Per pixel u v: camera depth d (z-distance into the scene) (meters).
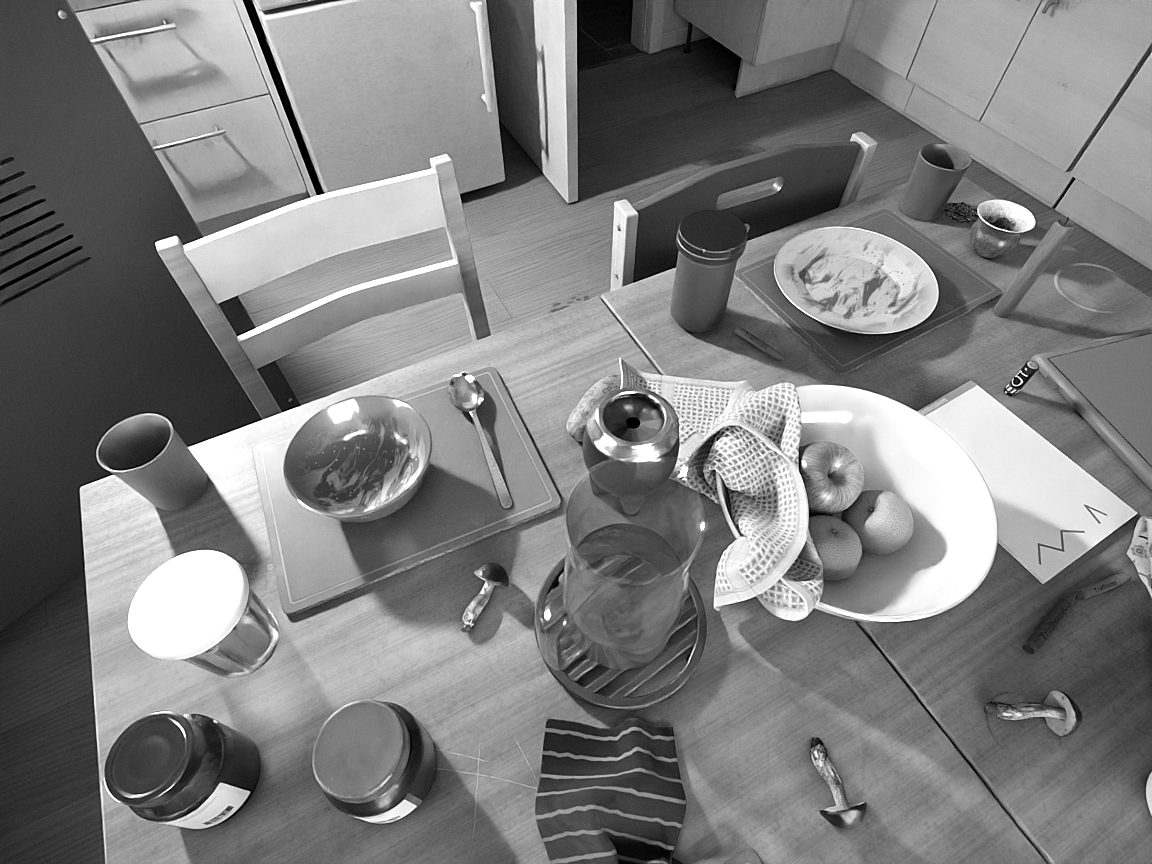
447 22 1.789
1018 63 2.059
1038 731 0.548
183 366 1.283
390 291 1.012
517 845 0.503
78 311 1.079
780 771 0.532
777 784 0.526
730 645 0.593
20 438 1.110
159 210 1.097
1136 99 1.822
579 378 0.786
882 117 2.554
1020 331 0.825
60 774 1.205
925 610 0.530
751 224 1.032
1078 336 0.819
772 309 0.845
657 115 2.580
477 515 0.669
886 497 0.607
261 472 0.703
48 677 1.310
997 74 2.129
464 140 2.067
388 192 0.904
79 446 1.199
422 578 0.635
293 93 1.738
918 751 0.540
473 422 0.740
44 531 1.231
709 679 0.576
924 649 0.589
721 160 2.385
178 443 0.645
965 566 0.569
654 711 0.560
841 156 1.002
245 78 1.737
